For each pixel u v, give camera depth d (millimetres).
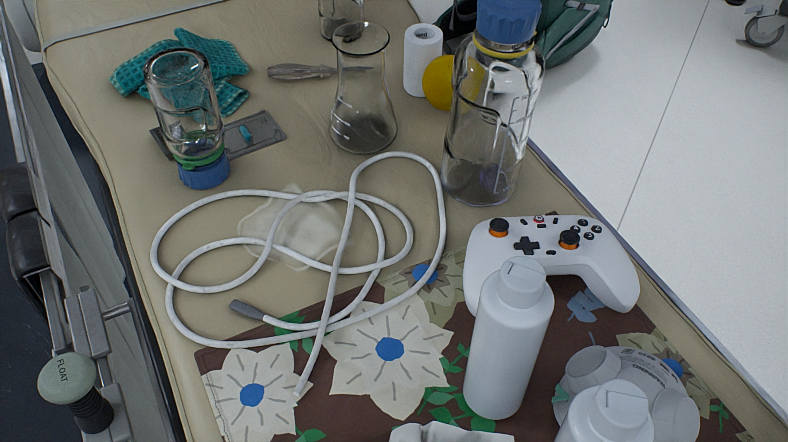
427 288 639
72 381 559
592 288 617
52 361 572
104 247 1434
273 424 550
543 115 2121
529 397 566
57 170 1103
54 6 953
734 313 1644
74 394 558
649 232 1810
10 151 1989
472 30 2379
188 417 563
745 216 1849
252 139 774
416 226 690
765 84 2226
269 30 918
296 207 707
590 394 409
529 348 466
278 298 632
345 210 704
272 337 596
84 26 921
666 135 2062
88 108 812
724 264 1741
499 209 705
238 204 709
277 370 583
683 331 611
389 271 652
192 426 556
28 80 1258
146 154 758
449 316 618
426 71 765
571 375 534
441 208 698
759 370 1543
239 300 631
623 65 2291
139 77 809
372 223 692
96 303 717
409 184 728
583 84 2223
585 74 2258
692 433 508
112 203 811
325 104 817
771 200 1888
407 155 752
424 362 587
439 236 681
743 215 1851
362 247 672
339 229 687
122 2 961
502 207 707
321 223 691
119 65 865
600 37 2397
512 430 547
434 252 668
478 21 581
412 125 791
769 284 1700
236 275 649
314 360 582
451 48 2352
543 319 446
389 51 887
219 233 684
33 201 814
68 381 559
